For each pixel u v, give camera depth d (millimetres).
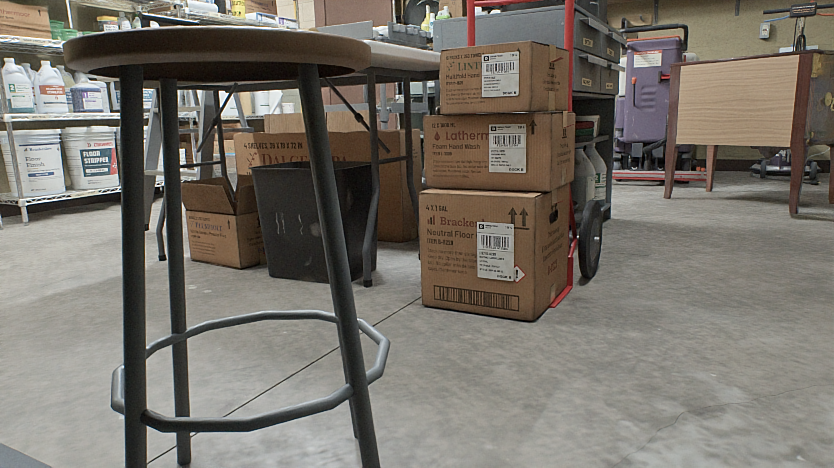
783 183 3888
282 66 840
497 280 1474
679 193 3580
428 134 1559
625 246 2240
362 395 656
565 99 1585
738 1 4370
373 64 1742
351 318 644
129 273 588
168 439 972
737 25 4487
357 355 650
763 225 2551
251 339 1405
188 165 2311
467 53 1445
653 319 1455
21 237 2804
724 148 4696
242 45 524
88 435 992
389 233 2438
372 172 1801
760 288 1676
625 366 1194
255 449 934
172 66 794
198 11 4015
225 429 585
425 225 1544
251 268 2080
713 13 4549
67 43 560
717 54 4590
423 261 1570
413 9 5605
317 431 982
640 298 1620
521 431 963
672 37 3578
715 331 1365
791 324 1394
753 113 2898
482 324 1457
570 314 1510
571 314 1509
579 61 1967
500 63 1401
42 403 1112
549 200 1489
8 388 1180
